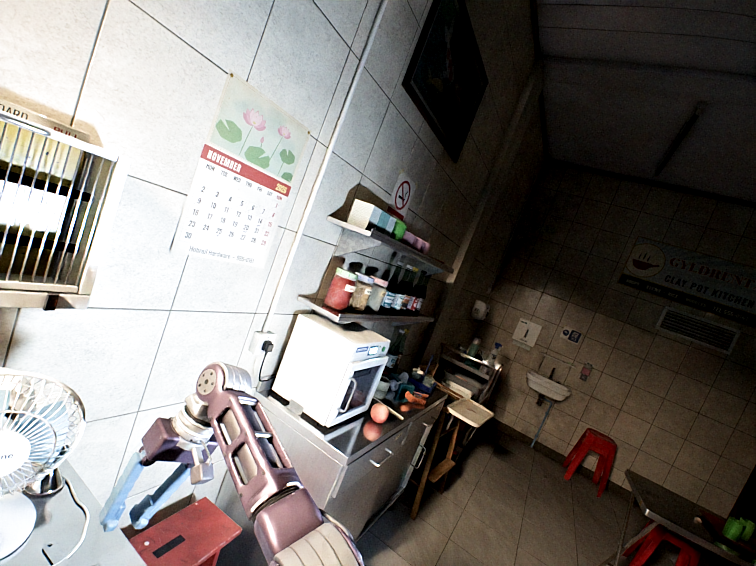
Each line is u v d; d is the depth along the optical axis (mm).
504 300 4568
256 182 1031
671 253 3831
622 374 3940
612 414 3950
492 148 2631
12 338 694
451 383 3360
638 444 3822
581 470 4036
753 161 2937
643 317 3898
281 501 434
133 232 807
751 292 3514
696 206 3768
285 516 421
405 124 1563
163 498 581
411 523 2249
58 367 779
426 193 1988
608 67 2498
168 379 1030
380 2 1173
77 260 676
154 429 538
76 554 596
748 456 3420
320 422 1289
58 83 616
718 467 3515
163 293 921
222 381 544
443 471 2442
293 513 425
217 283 1051
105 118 688
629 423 3874
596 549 2716
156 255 870
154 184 808
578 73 2670
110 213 661
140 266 848
